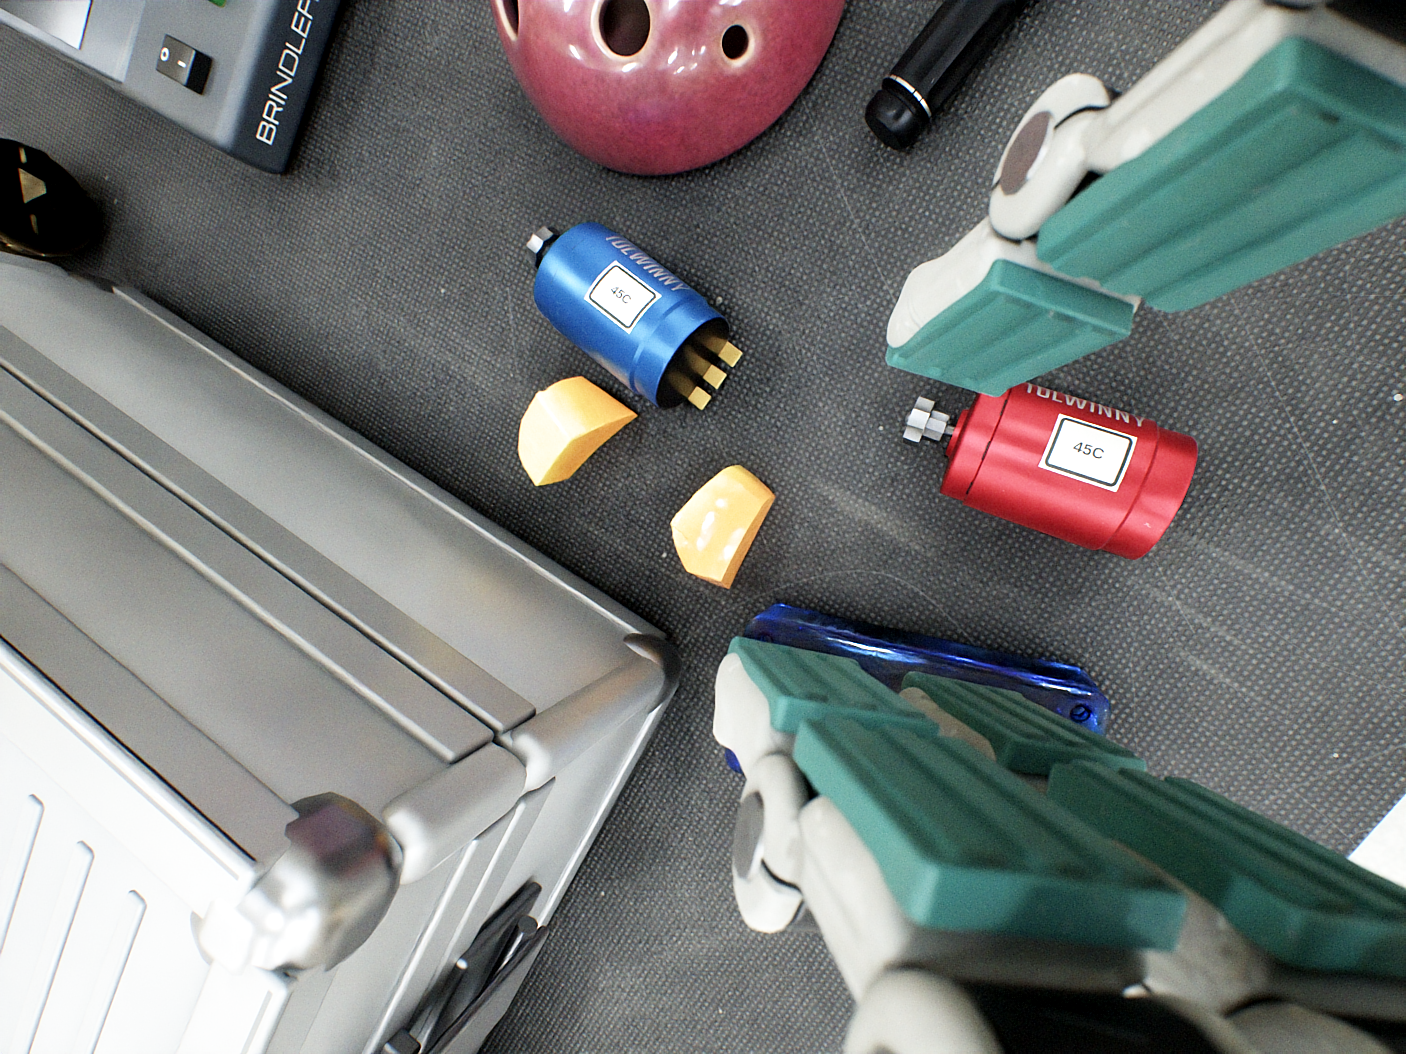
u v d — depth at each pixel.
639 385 0.201
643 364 0.194
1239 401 0.179
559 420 0.215
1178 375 0.183
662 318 0.190
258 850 0.095
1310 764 0.182
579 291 0.195
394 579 0.181
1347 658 0.177
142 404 0.202
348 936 0.099
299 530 0.181
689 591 0.231
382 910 0.106
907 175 0.199
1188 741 0.190
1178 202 0.052
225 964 0.094
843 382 0.209
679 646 0.234
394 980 0.137
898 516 0.208
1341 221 0.051
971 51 0.180
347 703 0.132
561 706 0.162
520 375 0.243
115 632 0.120
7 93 0.310
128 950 0.103
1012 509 0.172
